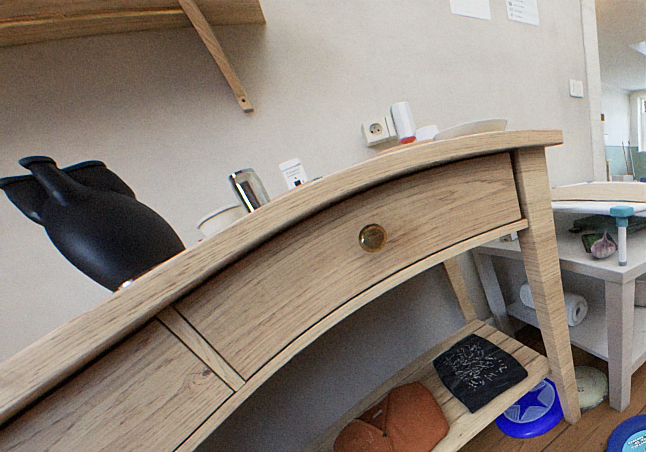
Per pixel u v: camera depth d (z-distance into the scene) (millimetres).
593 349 841
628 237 676
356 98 290
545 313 531
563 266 594
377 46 229
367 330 695
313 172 331
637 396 902
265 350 166
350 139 352
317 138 287
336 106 269
